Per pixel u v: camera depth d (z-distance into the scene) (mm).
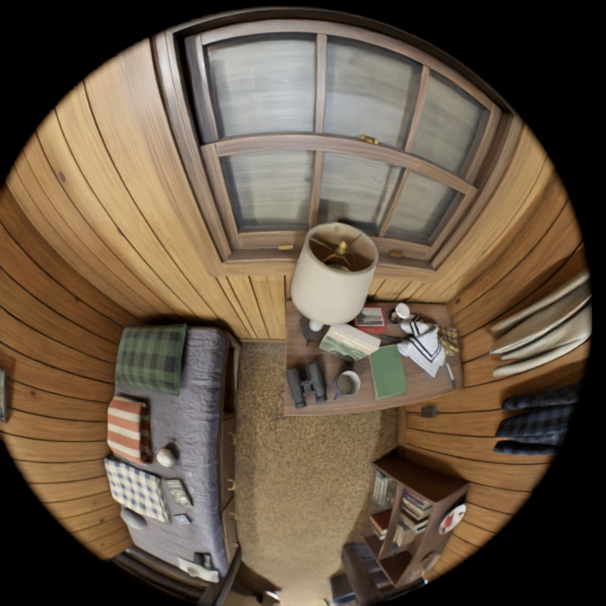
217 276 642
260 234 505
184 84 105
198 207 375
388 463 899
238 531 714
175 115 160
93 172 192
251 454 1083
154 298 824
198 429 711
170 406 753
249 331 1240
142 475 526
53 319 392
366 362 664
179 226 434
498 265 391
